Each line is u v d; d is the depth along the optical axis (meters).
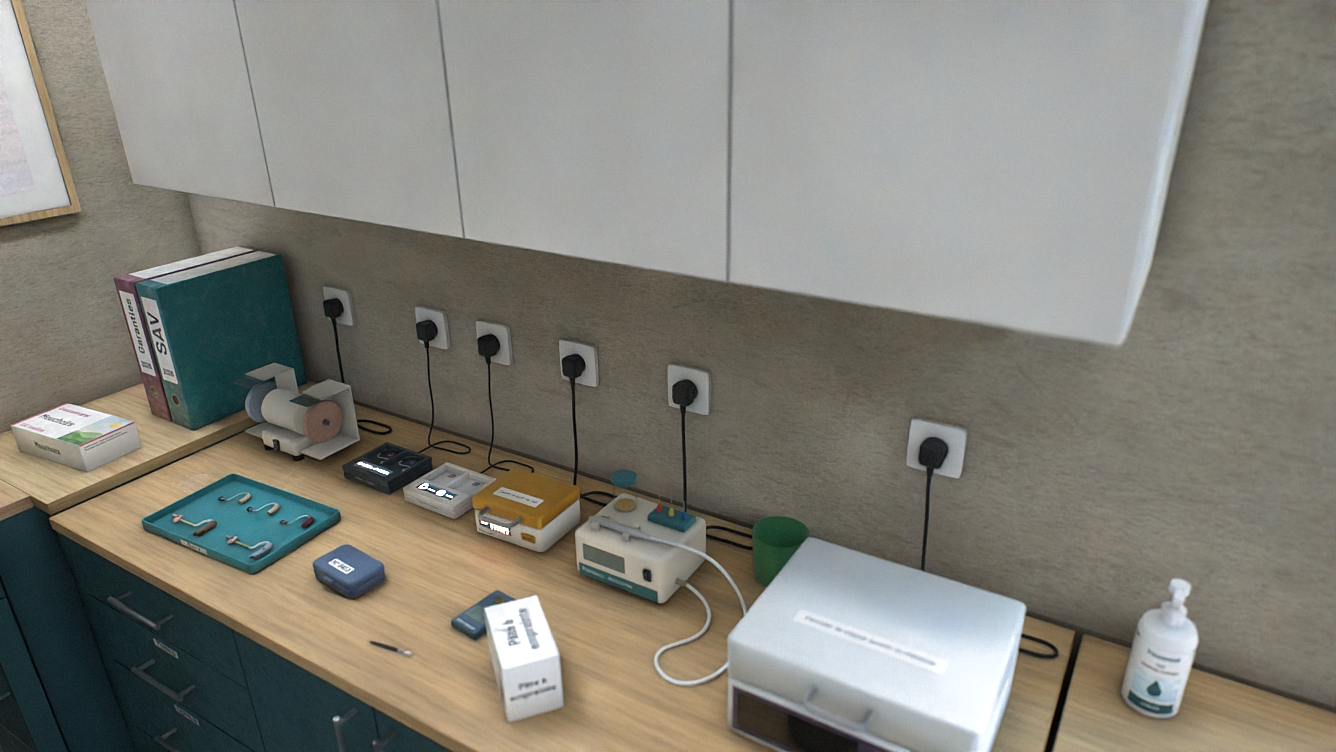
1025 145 0.788
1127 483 1.176
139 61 1.454
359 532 1.539
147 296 1.754
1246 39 0.941
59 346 1.934
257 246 2.034
